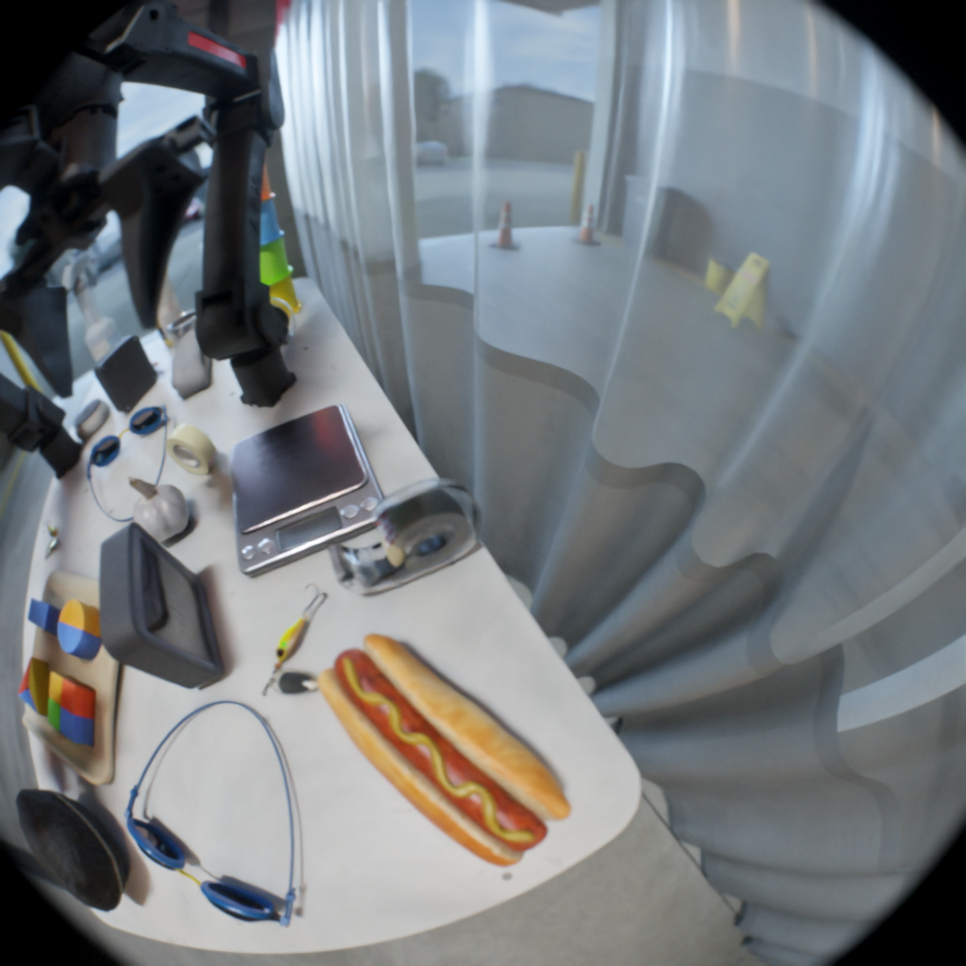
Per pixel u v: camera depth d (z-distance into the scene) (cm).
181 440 26.6
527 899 47.7
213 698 18.4
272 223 39.7
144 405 39.1
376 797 15.9
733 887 30.6
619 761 17.1
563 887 49.3
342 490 27.7
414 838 14.3
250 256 26.7
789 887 17.3
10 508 108.1
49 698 11.4
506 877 12.7
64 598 18.7
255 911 7.5
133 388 37.9
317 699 19.5
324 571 25.1
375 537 27.0
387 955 33.5
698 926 31.5
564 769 17.1
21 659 58.4
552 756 17.7
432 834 14.6
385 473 30.9
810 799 20.7
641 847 54.3
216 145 19.6
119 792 11.2
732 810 36.6
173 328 42.7
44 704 11.4
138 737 14.9
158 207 9.5
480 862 13.4
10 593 75.0
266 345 31.5
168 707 17.2
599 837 14.1
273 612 22.9
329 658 21.2
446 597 24.2
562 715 19.3
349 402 36.9
